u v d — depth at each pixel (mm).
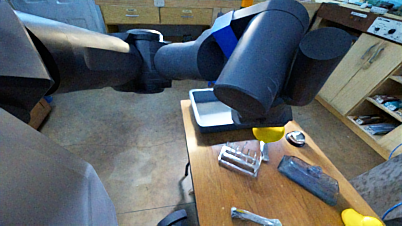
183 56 242
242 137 726
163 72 302
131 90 321
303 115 1961
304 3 1957
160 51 297
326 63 126
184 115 815
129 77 291
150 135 1625
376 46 1507
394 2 1766
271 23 153
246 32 169
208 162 625
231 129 745
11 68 101
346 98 1794
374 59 1528
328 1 2087
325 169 626
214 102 898
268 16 158
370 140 1648
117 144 1527
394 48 1389
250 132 751
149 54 313
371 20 1518
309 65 135
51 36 157
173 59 264
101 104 1940
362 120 1696
